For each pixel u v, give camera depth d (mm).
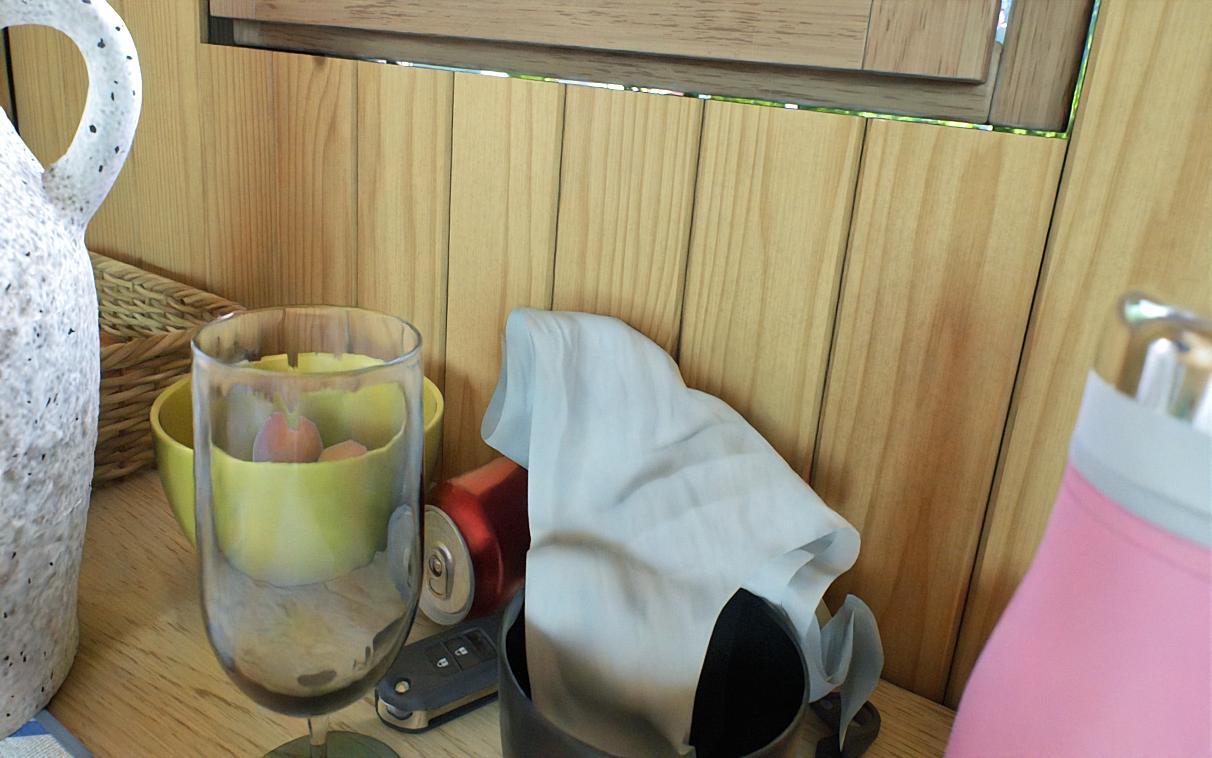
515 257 490
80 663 363
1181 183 313
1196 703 123
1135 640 129
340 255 570
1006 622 158
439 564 397
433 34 492
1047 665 142
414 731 341
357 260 567
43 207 296
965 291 361
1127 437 130
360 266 562
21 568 300
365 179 544
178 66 628
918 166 361
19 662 314
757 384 422
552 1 444
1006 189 345
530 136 468
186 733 332
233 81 597
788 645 293
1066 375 346
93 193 313
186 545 455
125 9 651
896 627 406
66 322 299
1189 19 303
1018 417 359
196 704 347
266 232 609
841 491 408
